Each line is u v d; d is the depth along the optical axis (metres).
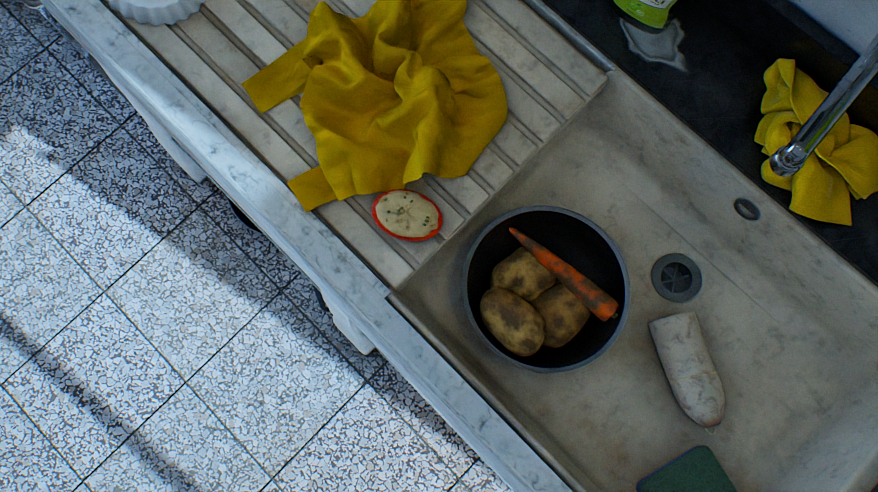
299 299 2.033
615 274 1.233
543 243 1.286
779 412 1.237
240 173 1.205
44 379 1.991
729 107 1.211
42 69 2.197
